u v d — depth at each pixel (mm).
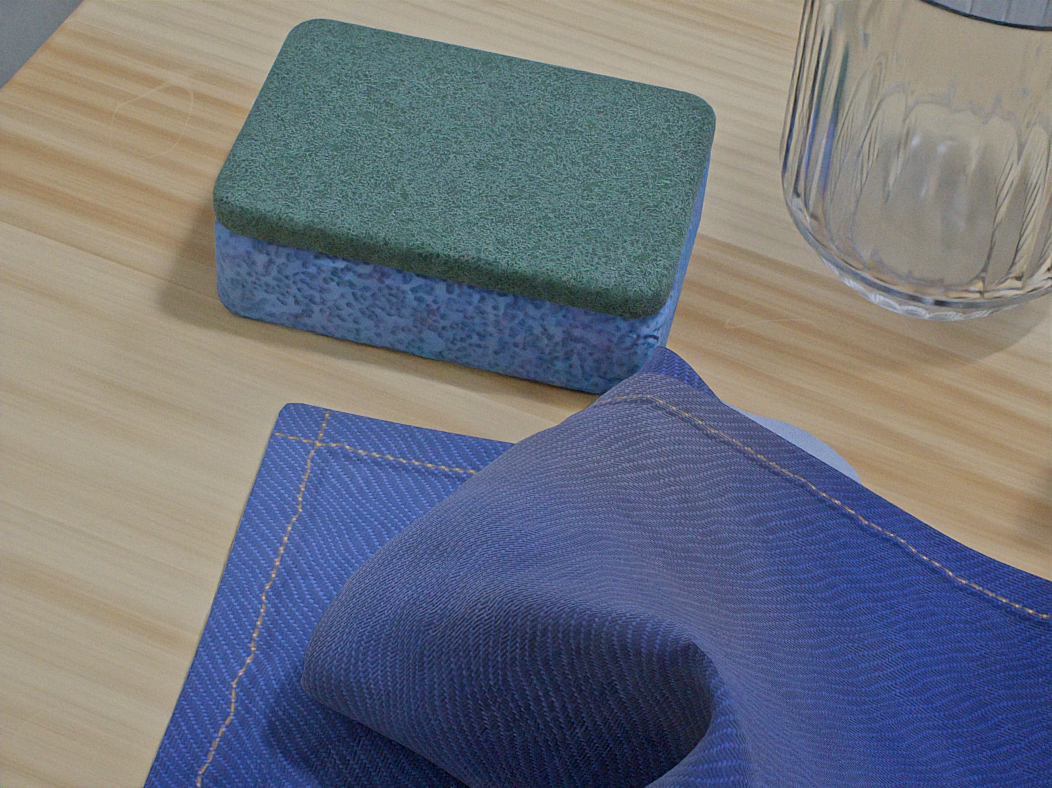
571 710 378
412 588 400
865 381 494
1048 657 446
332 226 469
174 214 514
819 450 468
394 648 397
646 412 444
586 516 410
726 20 573
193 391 479
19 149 525
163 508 458
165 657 434
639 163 487
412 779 417
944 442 484
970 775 423
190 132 532
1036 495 476
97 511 456
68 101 537
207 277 501
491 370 486
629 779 384
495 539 397
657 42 566
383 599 403
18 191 515
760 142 543
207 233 511
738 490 441
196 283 500
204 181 522
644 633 364
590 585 381
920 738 424
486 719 387
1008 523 470
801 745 393
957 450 483
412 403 481
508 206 476
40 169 521
